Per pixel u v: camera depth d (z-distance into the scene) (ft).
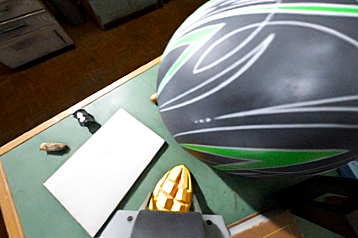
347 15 0.232
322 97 0.236
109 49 4.653
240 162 0.363
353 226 0.482
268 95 0.258
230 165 0.401
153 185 0.841
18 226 0.723
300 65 0.238
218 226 0.454
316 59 0.232
